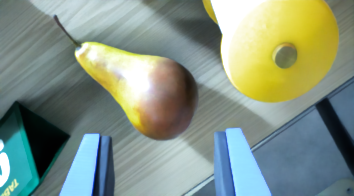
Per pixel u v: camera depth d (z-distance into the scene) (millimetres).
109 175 105
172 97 566
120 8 588
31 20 583
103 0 582
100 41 602
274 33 451
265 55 459
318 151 1700
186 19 602
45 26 587
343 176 1756
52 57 604
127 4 587
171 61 587
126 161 677
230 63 463
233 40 453
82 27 593
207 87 643
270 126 678
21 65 604
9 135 613
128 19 594
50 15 583
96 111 641
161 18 598
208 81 640
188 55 622
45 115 635
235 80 471
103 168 103
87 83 623
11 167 597
